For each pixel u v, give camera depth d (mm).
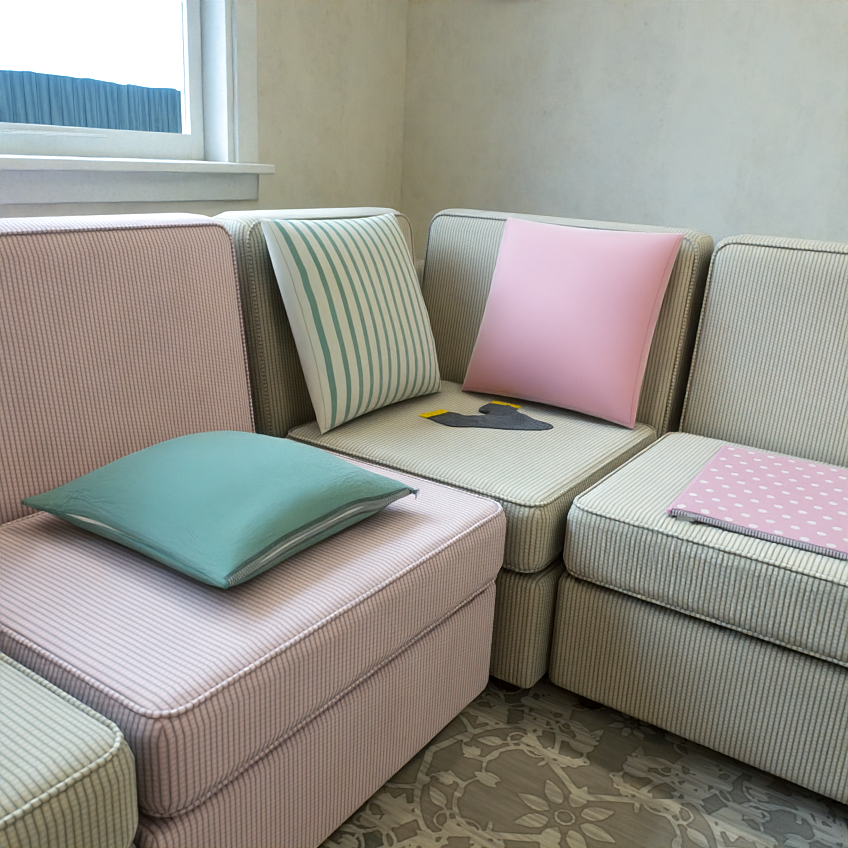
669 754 1525
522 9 2485
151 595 1107
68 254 1404
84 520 1217
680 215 2361
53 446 1404
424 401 2043
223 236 1686
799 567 1304
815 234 2180
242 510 1162
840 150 2106
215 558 1086
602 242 1950
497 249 2209
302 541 1199
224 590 1128
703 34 2223
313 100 2430
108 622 1042
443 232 2298
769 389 1867
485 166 2667
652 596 1445
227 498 1174
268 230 1720
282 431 1864
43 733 844
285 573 1182
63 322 1405
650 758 1512
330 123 2509
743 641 1388
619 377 1892
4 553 1198
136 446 1541
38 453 1383
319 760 1159
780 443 1862
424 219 2838
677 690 1469
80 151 1957
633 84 2353
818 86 2101
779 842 1337
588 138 2460
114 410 1501
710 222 2320
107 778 826
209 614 1071
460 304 2286
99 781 819
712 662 1421
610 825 1354
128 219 1539
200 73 2189
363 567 1215
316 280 1740
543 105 2514
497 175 2650
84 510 1220
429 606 1296
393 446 1719
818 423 1817
